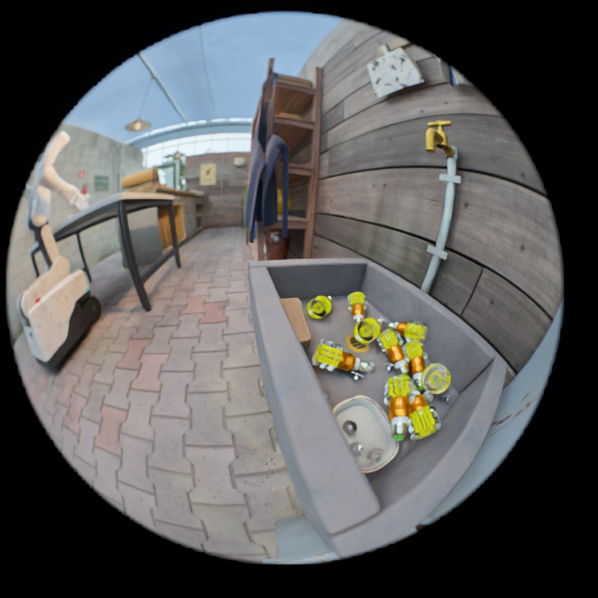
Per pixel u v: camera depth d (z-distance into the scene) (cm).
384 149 38.0
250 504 14.0
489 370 10.4
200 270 138.0
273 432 35.8
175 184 331.0
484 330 17.8
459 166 16.3
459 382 18.4
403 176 35.6
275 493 18.0
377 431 16.8
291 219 100.2
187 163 283.6
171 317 77.8
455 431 6.6
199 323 76.9
